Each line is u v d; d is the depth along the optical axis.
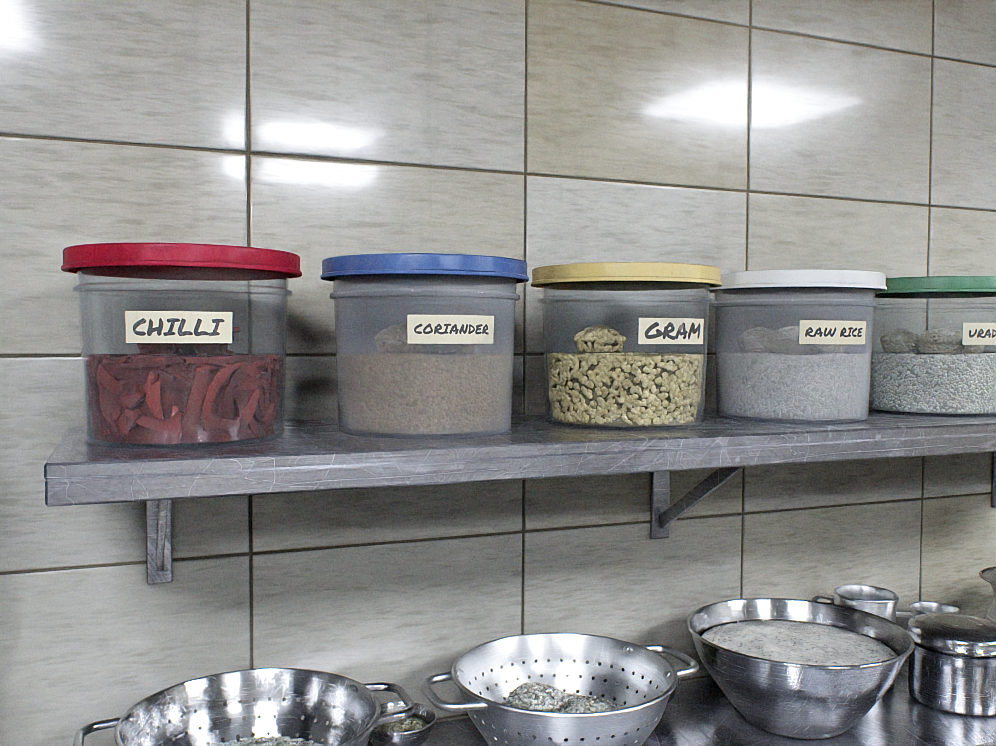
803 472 1.199
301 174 0.942
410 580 1.004
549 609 1.068
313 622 0.966
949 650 1.037
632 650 0.980
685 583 1.137
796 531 1.199
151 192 0.889
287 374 0.945
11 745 0.862
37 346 0.857
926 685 1.062
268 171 0.930
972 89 1.283
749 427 0.895
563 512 1.070
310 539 0.961
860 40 1.206
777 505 1.185
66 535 0.873
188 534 0.915
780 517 1.188
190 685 0.869
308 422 0.924
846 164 1.205
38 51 0.848
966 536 1.313
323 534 0.966
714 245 1.134
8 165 0.842
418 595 1.008
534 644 1.011
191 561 0.917
